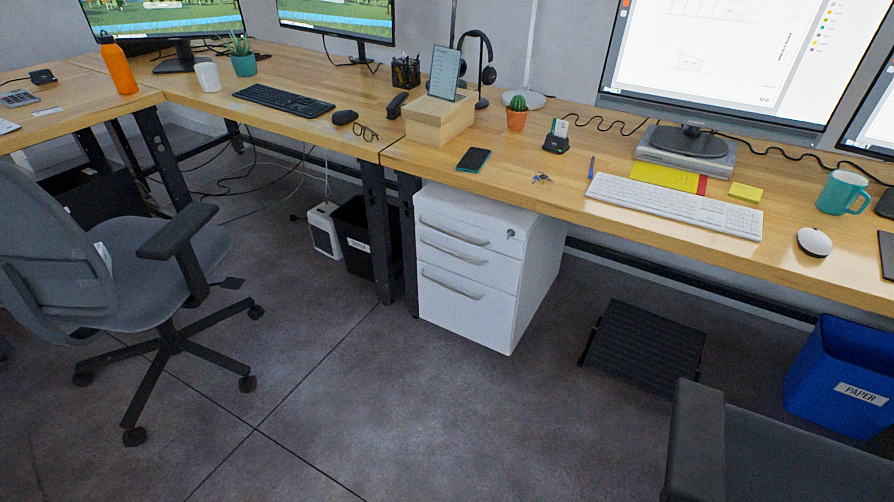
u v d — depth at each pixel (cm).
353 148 148.4
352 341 180.3
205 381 164.9
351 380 166.0
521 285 147.0
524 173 134.4
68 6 271.4
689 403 82.9
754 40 116.9
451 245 148.6
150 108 184.1
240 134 293.2
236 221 243.6
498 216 136.5
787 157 144.0
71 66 205.3
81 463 141.3
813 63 113.5
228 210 251.7
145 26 193.3
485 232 138.1
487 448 146.5
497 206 140.8
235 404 157.8
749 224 112.5
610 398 161.6
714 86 125.7
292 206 255.7
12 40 255.1
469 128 159.2
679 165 136.5
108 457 142.9
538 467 142.0
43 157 282.7
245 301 183.8
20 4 253.4
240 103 174.3
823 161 142.8
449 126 147.5
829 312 180.0
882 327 173.4
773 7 112.2
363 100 178.7
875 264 103.4
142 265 139.1
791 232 112.7
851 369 136.9
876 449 148.5
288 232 236.5
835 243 109.4
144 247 113.0
